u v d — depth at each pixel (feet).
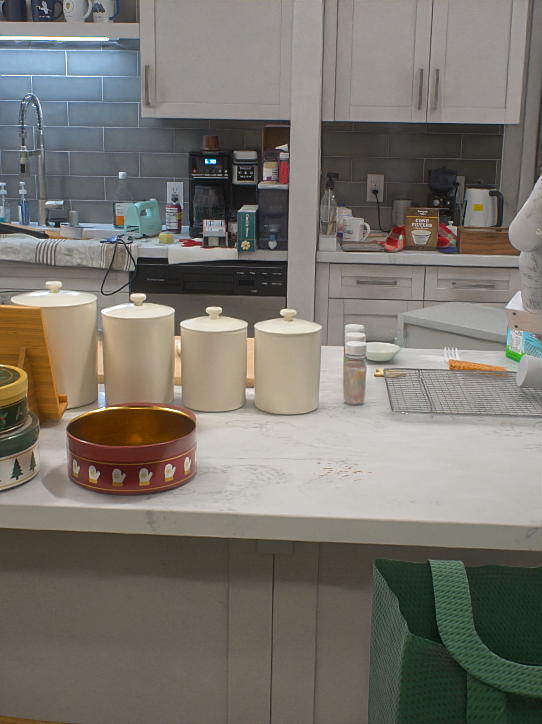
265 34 12.505
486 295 12.131
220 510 4.403
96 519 4.430
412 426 5.594
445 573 3.639
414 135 13.722
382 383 6.443
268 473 4.851
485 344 10.343
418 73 12.480
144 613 5.654
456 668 3.440
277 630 5.602
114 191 14.192
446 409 5.916
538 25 13.242
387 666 3.647
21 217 14.000
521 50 12.330
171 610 5.637
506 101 12.493
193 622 5.647
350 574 5.508
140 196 14.184
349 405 5.963
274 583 5.531
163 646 5.698
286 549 5.450
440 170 13.815
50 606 5.683
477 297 12.144
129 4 13.544
